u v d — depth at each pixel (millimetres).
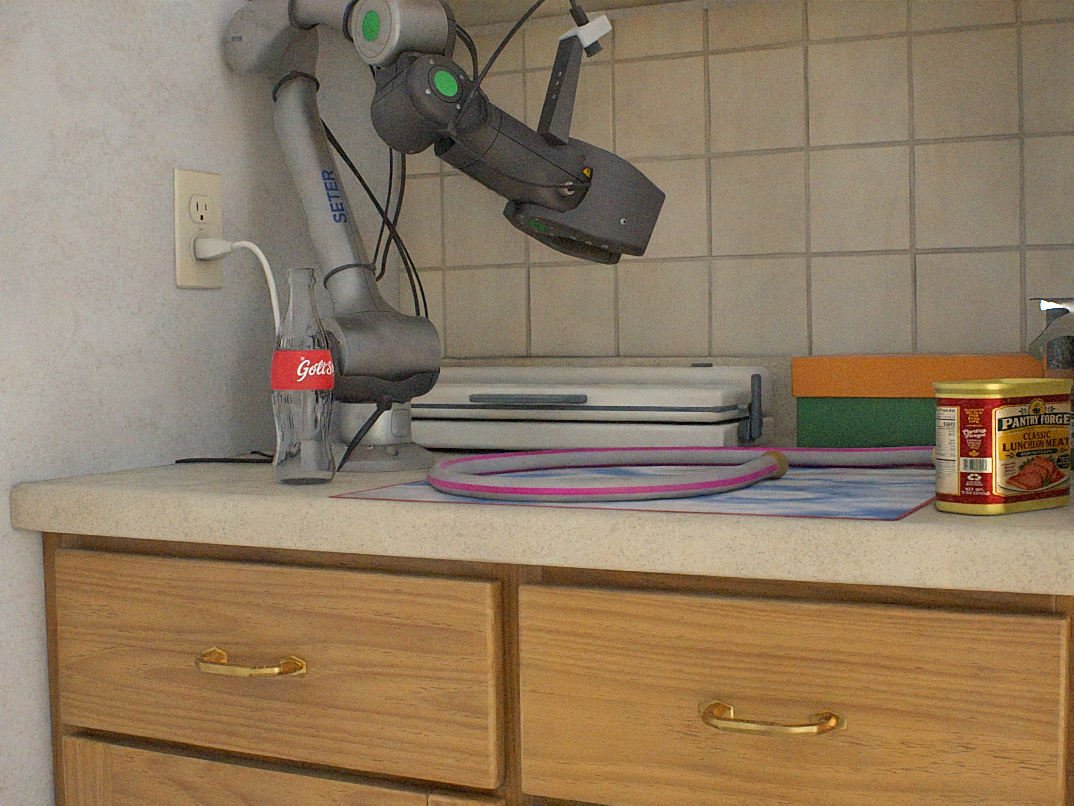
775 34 1550
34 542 1252
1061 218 1428
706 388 1357
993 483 918
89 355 1311
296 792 1120
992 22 1448
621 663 991
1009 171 1449
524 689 1026
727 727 921
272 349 1554
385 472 1289
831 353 1540
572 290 1671
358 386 1297
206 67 1452
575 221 1314
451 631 1050
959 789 892
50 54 1263
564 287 1676
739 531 935
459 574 1069
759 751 950
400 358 1322
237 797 1146
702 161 1594
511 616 1052
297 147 1390
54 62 1267
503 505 1030
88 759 1216
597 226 1316
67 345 1287
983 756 885
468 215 1727
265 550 1147
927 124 1483
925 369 1248
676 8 1609
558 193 1313
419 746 1067
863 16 1507
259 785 1136
